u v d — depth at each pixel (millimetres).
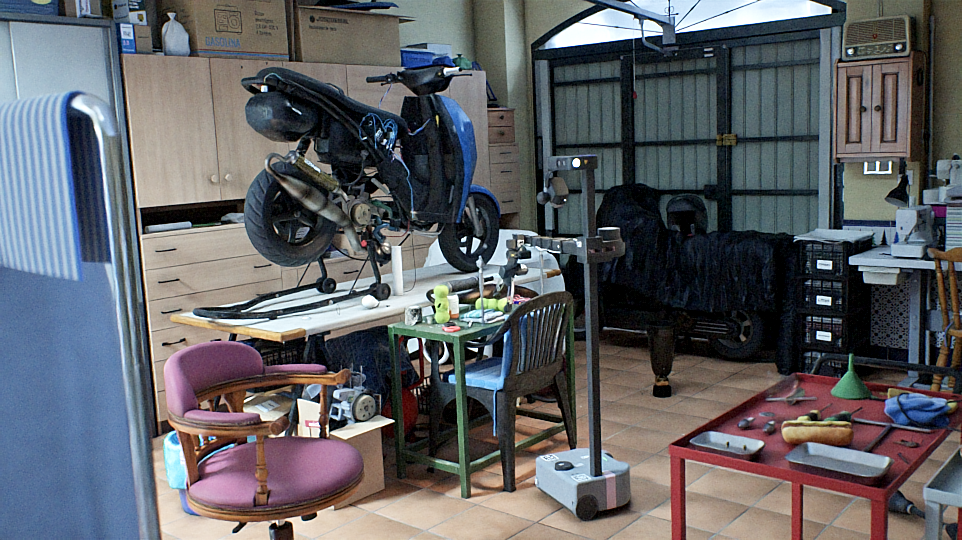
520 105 7051
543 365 3940
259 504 2573
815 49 5671
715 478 3847
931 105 5191
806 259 5206
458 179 4577
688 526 3392
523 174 7132
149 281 4644
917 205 4960
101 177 1075
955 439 4193
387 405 4203
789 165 5879
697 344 6295
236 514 2574
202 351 2877
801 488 2519
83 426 1486
